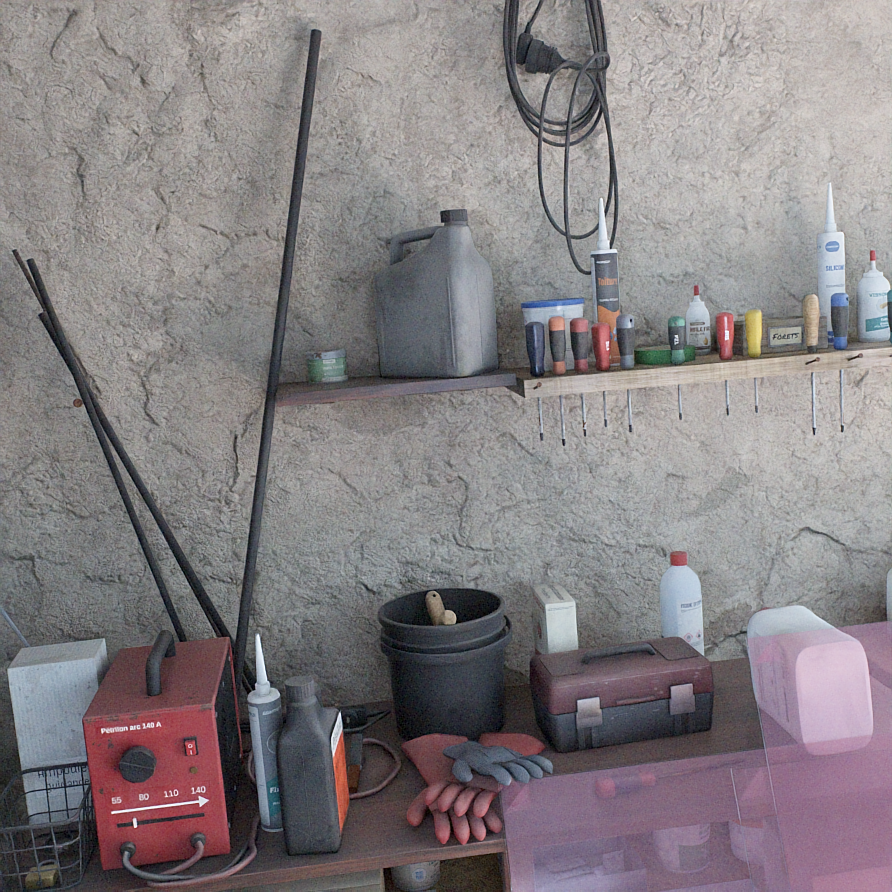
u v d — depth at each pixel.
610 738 1.853
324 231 2.036
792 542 2.246
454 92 2.026
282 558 2.116
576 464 2.162
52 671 1.697
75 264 1.993
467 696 1.885
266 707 1.625
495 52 2.028
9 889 1.549
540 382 1.833
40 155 1.958
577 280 2.109
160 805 1.555
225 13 1.957
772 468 2.208
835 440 2.221
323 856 1.572
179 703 1.553
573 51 2.044
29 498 2.043
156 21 1.950
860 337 2.093
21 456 2.033
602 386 1.893
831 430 2.215
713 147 2.102
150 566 1.968
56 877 1.553
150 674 1.592
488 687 1.908
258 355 2.059
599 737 1.849
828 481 2.229
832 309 1.962
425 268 1.900
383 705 2.113
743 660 2.200
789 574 2.252
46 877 1.537
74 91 1.951
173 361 2.040
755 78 2.092
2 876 1.518
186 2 1.952
